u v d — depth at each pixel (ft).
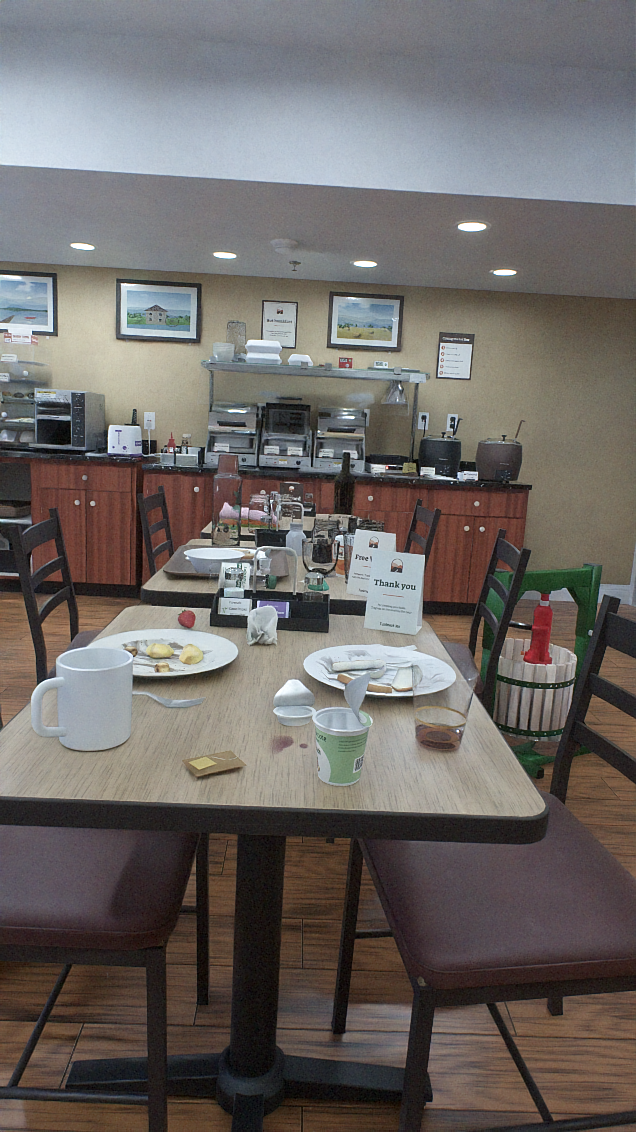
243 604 4.397
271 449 14.715
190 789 2.341
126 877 3.202
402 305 15.449
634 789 7.633
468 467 16.105
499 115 9.370
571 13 8.141
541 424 16.033
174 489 13.948
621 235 10.991
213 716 2.942
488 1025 4.442
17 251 14.262
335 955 4.967
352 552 5.370
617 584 16.730
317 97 9.290
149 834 3.544
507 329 15.651
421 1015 2.863
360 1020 4.427
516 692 8.131
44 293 15.302
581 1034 4.412
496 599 7.905
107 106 9.262
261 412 15.850
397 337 15.570
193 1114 3.764
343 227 11.373
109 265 15.084
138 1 8.367
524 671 8.092
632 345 15.763
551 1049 4.291
